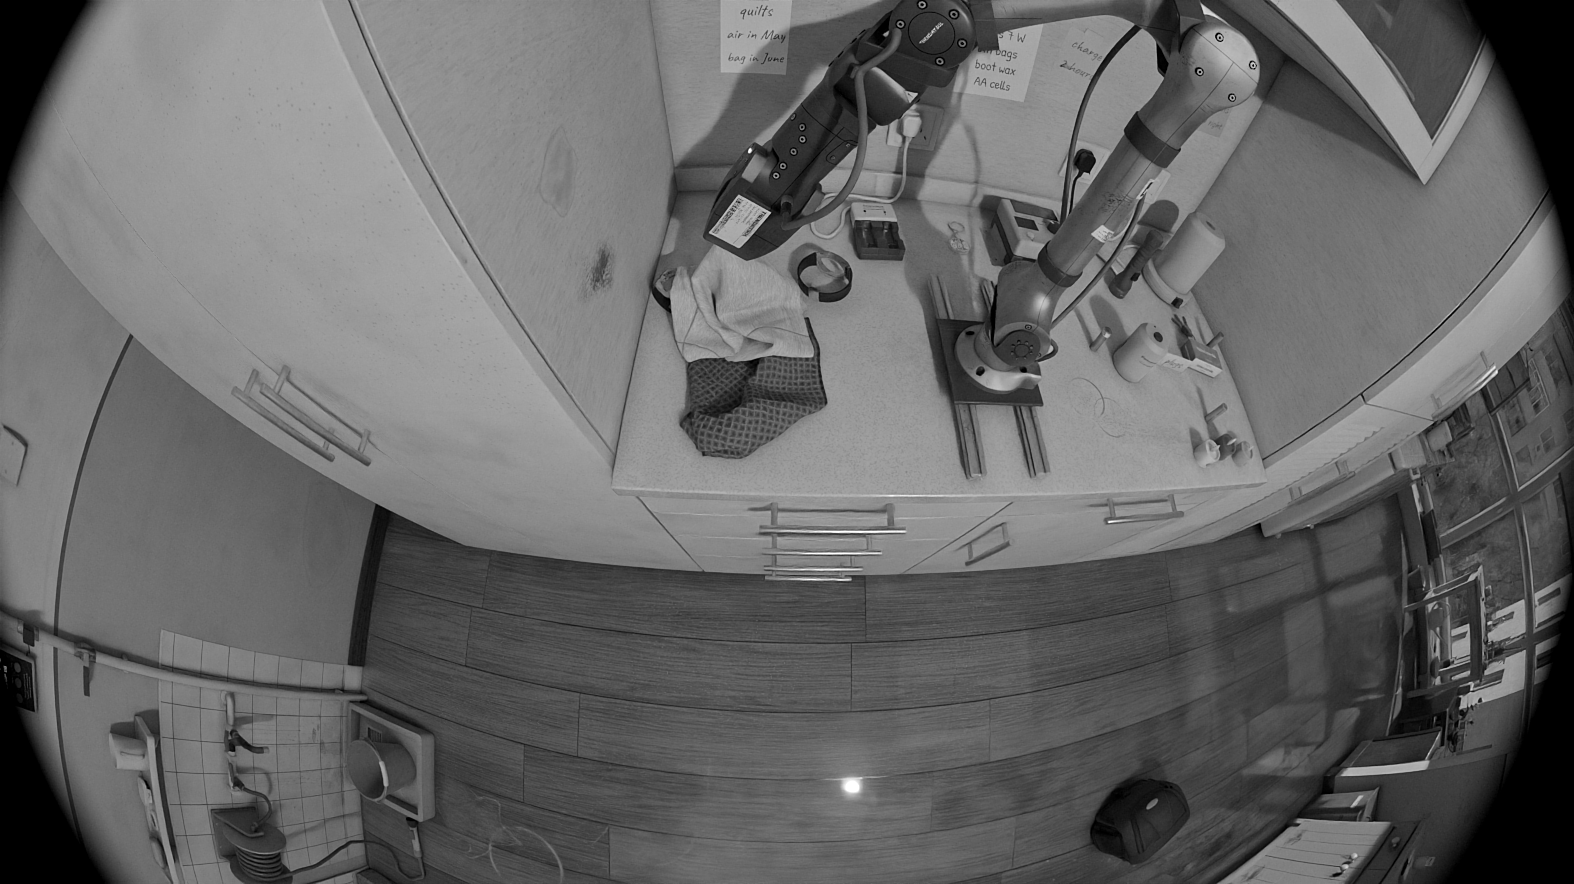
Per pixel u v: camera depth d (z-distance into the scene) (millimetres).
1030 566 1209
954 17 221
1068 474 525
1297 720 864
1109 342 627
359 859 678
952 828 943
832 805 997
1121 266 718
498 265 271
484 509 765
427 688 1078
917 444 544
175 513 434
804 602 1266
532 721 1074
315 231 180
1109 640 1171
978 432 529
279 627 744
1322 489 539
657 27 492
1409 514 1115
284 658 732
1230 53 134
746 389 543
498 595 1242
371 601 1180
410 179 171
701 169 722
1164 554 1289
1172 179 607
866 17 477
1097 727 1043
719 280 541
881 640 1214
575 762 1028
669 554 1012
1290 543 1252
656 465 530
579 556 1144
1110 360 610
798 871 900
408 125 156
